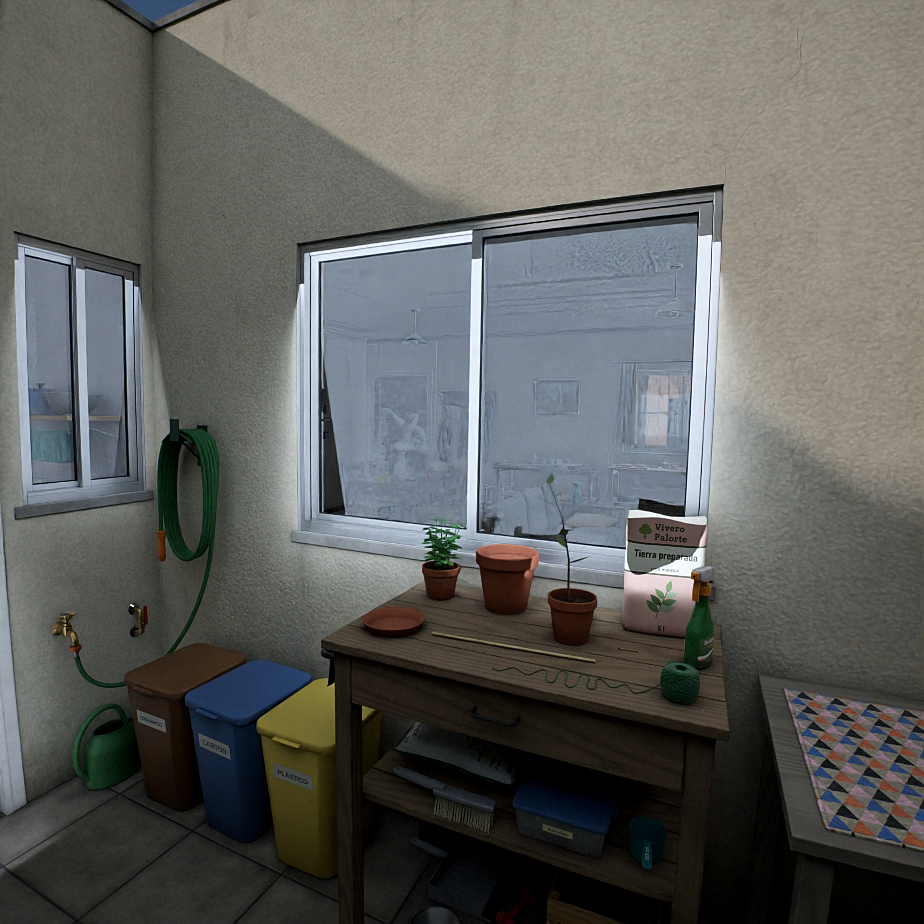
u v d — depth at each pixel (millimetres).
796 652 1365
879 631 1286
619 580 1533
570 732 1081
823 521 1321
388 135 1743
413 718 1234
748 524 1393
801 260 1300
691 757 987
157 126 2185
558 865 1173
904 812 872
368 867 1675
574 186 1513
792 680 1358
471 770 1396
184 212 2148
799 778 975
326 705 1753
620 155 1455
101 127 2010
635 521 1346
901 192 1204
